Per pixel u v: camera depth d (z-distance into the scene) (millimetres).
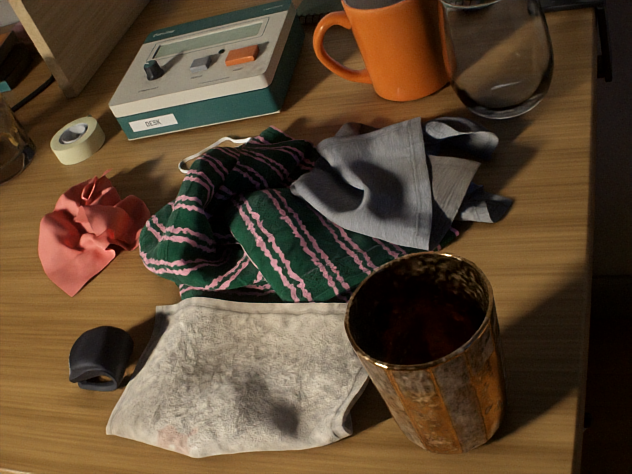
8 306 668
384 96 694
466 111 652
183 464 490
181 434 484
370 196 564
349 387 483
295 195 595
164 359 542
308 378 499
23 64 1021
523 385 452
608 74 747
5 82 988
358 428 469
